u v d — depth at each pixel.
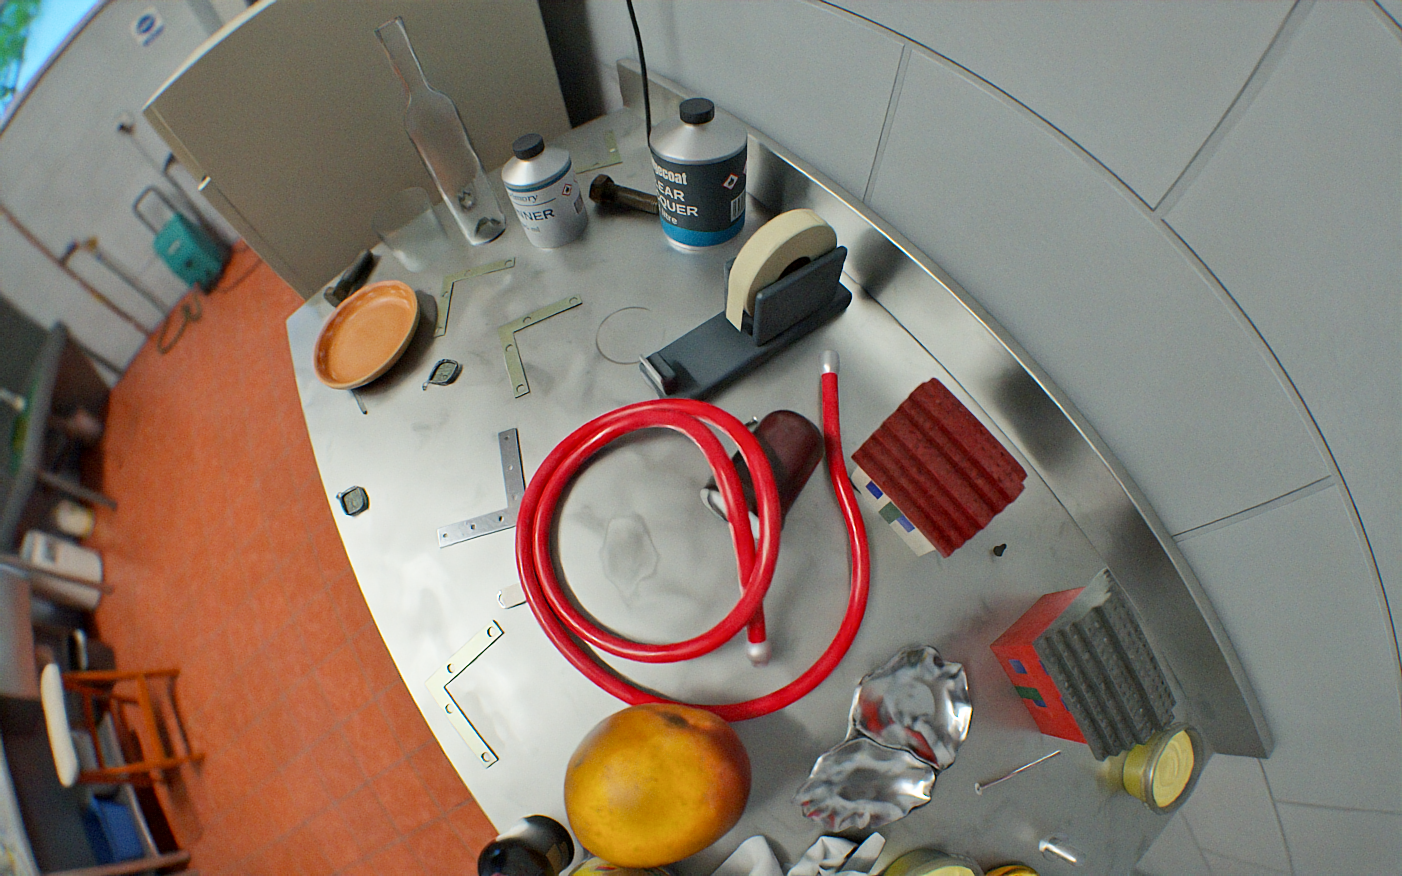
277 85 0.325
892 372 0.480
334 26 0.316
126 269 1.299
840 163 0.430
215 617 1.200
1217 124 0.128
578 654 0.386
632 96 0.603
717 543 0.429
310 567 1.268
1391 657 0.107
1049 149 0.244
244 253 1.822
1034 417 0.405
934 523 0.359
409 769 1.084
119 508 1.344
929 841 0.338
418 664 0.395
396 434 0.469
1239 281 0.175
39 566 0.720
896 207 0.413
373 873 0.958
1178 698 0.358
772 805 0.357
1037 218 0.293
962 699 0.364
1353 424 0.129
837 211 0.460
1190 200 0.177
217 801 0.963
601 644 0.386
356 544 0.431
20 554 0.748
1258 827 0.272
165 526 1.313
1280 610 0.228
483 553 0.428
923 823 0.345
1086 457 0.369
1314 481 0.172
